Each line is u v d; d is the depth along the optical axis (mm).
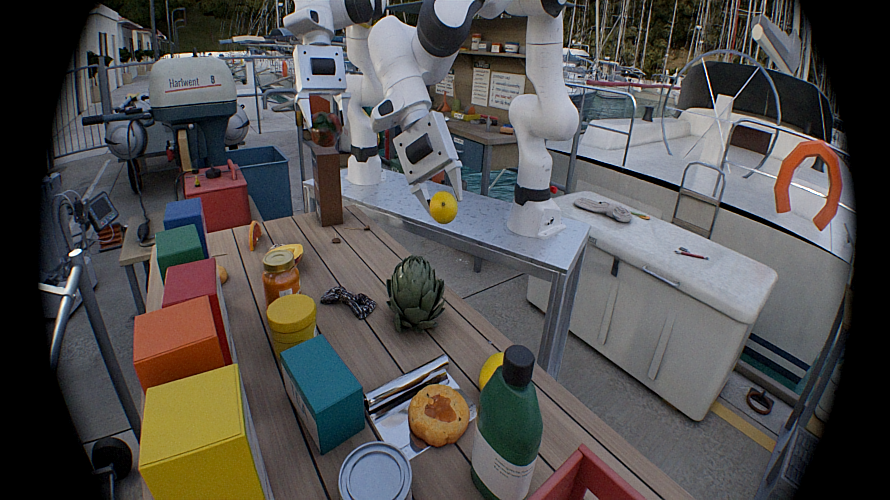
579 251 1220
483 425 408
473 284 2546
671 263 1578
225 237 984
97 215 2189
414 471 465
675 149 4426
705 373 1499
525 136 1154
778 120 3113
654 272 1608
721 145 3683
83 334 1762
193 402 247
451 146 714
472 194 1553
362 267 898
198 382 264
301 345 544
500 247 1136
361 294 762
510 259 1132
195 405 245
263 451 467
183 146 1749
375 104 1471
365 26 1291
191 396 252
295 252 860
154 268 820
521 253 1108
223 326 425
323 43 793
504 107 2889
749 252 2640
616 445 511
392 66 695
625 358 1840
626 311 1784
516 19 2632
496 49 2720
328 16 791
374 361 630
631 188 3339
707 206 2808
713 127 3693
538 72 1037
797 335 2488
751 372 1836
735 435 1536
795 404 1641
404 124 711
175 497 217
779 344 2639
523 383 369
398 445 495
